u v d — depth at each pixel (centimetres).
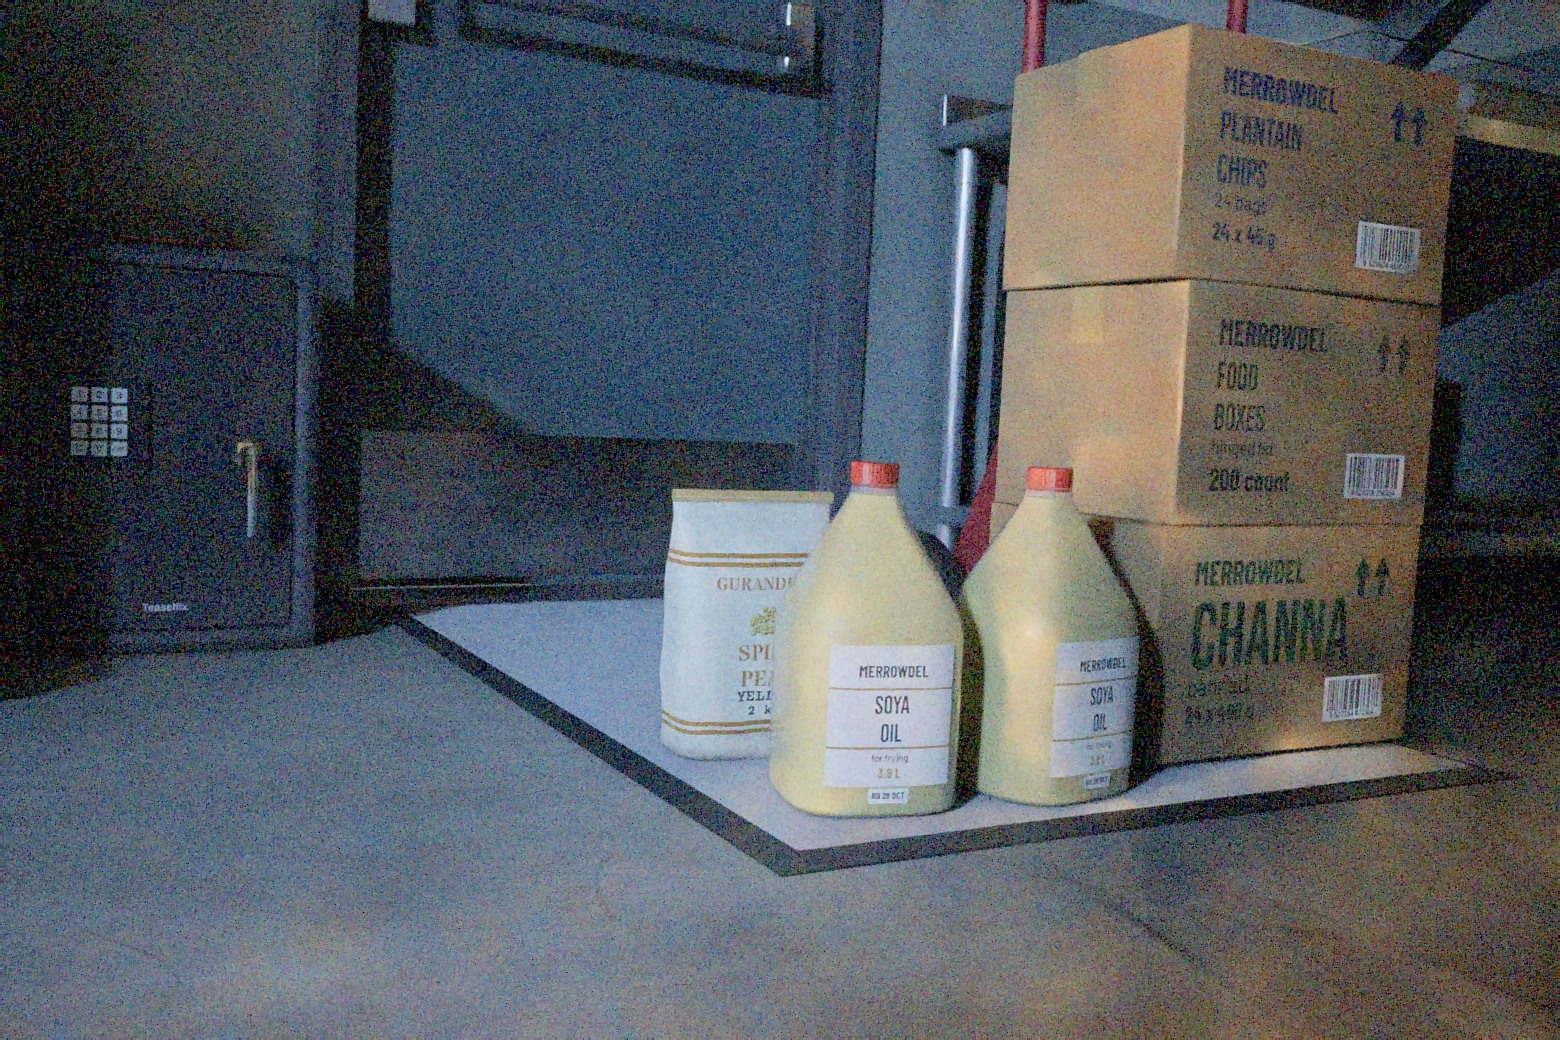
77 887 99.2
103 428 176.3
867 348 273.9
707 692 136.7
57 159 205.8
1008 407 161.4
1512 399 319.1
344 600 229.9
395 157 235.2
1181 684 142.8
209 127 214.9
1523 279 316.9
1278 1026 85.3
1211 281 139.4
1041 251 155.7
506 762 137.3
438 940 92.5
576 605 235.5
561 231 249.9
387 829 115.0
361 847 110.3
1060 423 153.7
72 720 146.2
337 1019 80.4
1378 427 153.2
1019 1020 84.4
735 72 262.9
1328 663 152.8
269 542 188.2
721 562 137.2
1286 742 150.9
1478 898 110.6
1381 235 149.8
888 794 120.7
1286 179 143.0
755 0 263.4
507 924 95.8
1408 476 156.4
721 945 93.8
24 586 174.9
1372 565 154.7
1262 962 95.3
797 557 140.4
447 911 97.7
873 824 119.8
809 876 108.3
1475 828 130.2
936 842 116.5
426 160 237.6
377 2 226.7
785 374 273.9
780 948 93.8
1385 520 155.2
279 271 185.3
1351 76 145.7
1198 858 117.3
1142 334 143.0
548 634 206.1
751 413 271.1
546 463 252.5
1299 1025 85.6
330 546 228.1
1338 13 325.3
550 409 252.0
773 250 270.1
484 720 154.3
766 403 272.5
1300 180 143.9
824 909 101.4
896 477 125.0
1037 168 156.4
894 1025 82.9
